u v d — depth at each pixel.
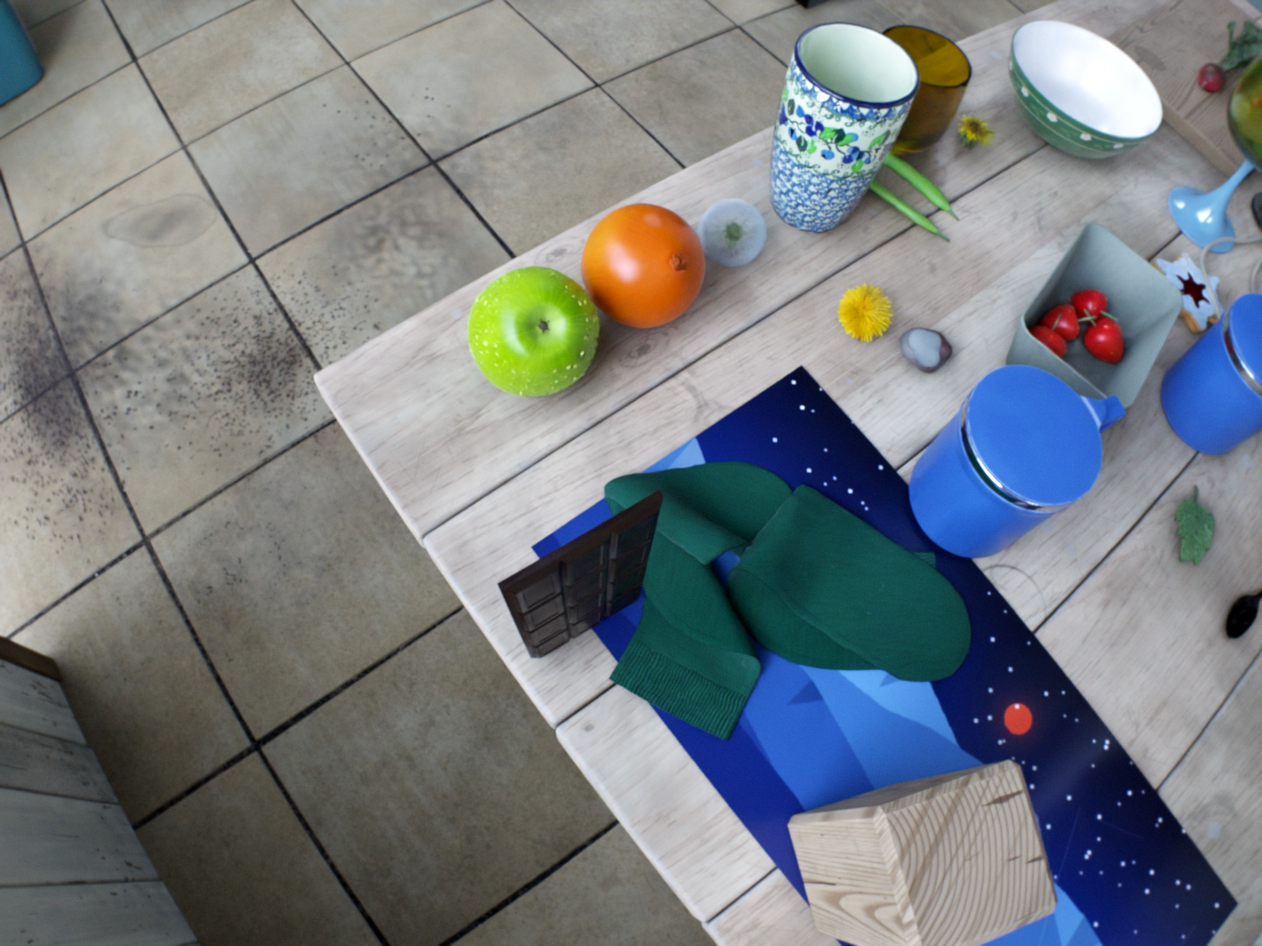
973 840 0.317
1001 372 0.464
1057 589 0.525
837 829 0.369
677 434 0.547
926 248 0.624
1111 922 0.440
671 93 1.758
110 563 1.277
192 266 1.506
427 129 1.670
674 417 0.551
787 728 0.479
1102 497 0.554
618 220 0.519
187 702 1.204
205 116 1.660
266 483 1.351
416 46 1.771
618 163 1.666
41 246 1.507
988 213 0.645
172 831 1.125
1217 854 0.459
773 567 0.492
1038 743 0.483
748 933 0.433
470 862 1.155
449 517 0.517
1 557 1.257
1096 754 0.482
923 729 0.483
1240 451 0.580
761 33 1.865
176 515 1.318
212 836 1.130
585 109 1.720
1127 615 0.521
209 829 1.134
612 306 0.532
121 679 1.205
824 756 0.473
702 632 0.484
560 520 0.518
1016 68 0.635
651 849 0.449
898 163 0.648
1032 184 0.664
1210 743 0.489
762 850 0.452
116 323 1.448
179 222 1.546
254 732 1.198
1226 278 0.650
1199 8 0.801
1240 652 0.516
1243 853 0.460
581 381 0.556
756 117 1.748
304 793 1.170
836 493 0.538
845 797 0.465
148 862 1.088
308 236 1.547
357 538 1.329
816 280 0.603
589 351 0.503
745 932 0.433
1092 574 0.532
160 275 1.494
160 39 1.760
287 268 1.516
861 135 0.508
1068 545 0.537
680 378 0.562
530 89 1.735
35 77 1.671
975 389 0.457
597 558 0.355
